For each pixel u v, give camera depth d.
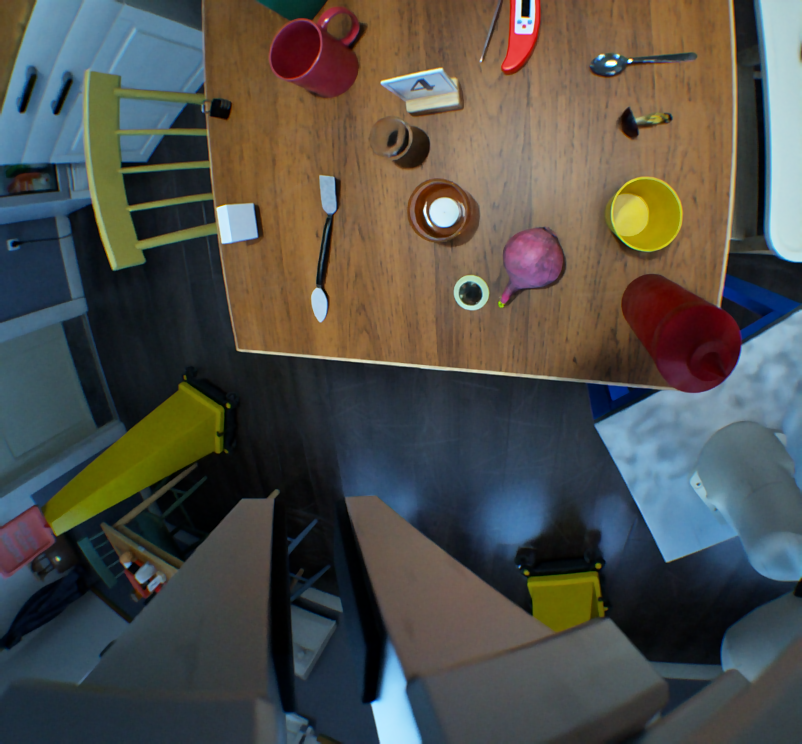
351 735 1.446
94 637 1.775
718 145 0.331
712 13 0.270
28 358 1.845
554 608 1.315
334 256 0.562
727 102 0.306
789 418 0.454
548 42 0.354
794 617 0.238
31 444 1.874
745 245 0.652
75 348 2.164
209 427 1.729
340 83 0.432
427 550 0.052
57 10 0.600
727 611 1.333
